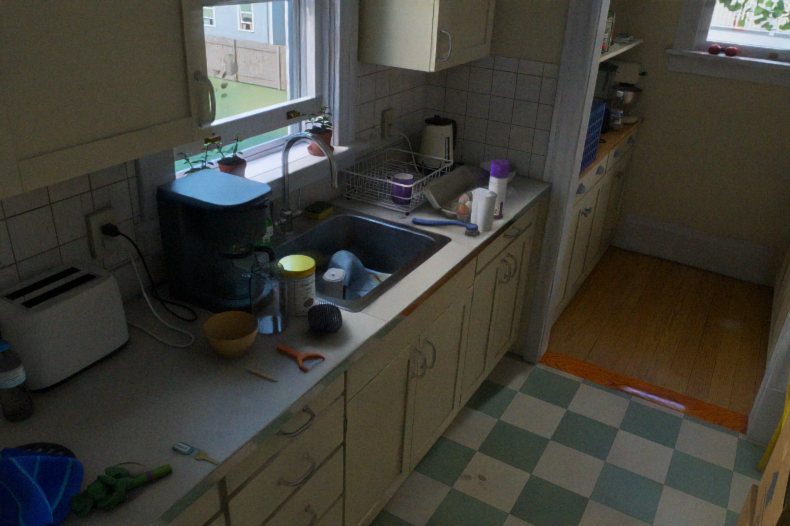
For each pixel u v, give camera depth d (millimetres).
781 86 3564
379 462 2036
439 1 2147
